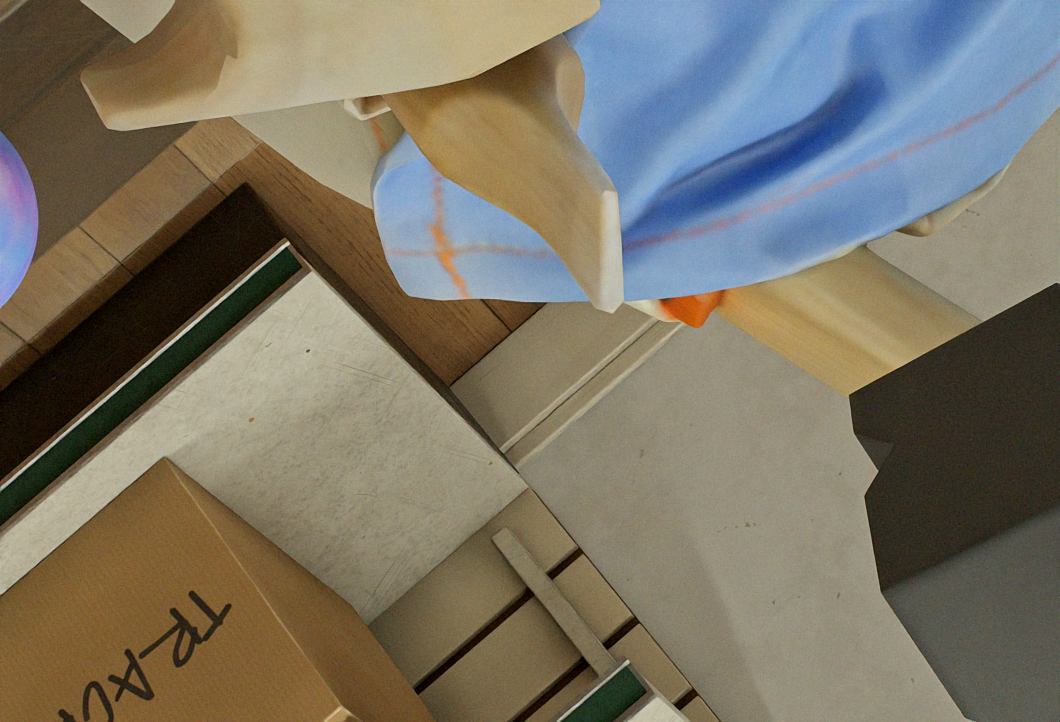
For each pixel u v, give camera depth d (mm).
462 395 2233
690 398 2171
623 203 347
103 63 292
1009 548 100
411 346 2179
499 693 2111
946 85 347
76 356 1934
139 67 290
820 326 349
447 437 2069
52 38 443
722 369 2171
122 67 291
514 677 2112
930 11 346
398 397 2002
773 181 344
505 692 2109
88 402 1914
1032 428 104
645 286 352
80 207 472
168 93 287
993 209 2141
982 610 101
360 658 1980
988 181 370
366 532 2093
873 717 2008
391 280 2110
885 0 344
